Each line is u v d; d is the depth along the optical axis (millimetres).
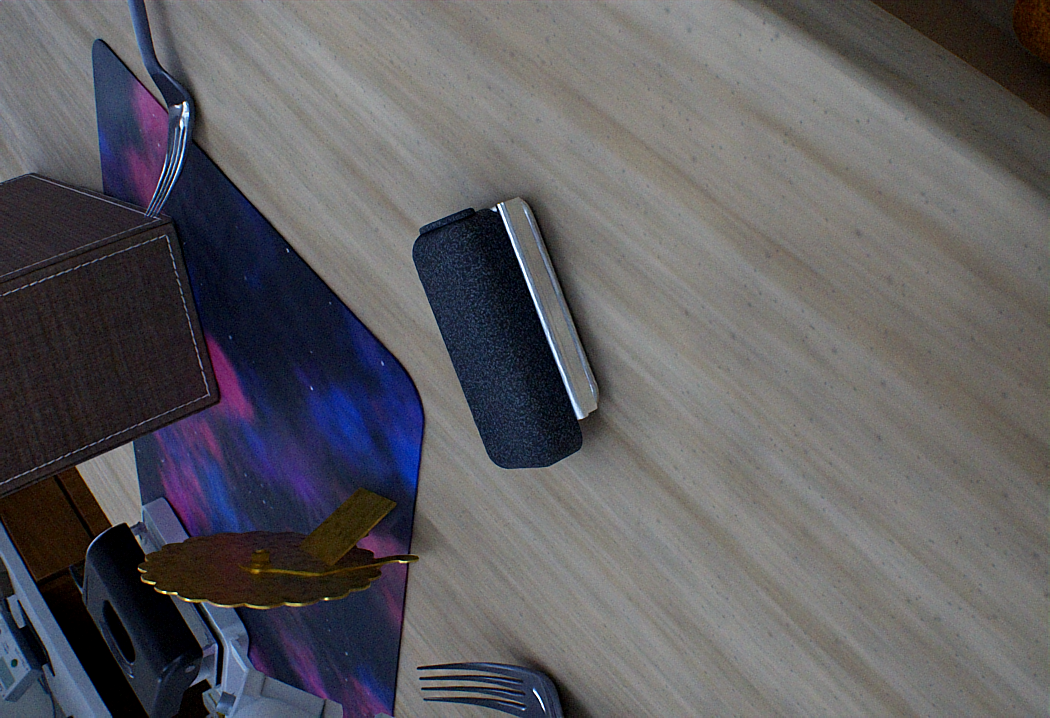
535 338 352
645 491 357
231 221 530
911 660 292
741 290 296
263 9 441
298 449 561
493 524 439
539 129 336
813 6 265
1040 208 222
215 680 789
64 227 609
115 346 579
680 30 280
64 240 582
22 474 559
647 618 381
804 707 333
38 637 2299
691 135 290
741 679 352
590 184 327
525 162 347
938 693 288
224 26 472
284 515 611
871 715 311
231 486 665
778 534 316
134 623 740
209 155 529
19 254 573
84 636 2432
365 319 462
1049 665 256
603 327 345
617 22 296
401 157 399
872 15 268
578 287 348
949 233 241
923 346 256
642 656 391
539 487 404
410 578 516
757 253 287
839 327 274
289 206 480
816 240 271
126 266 575
